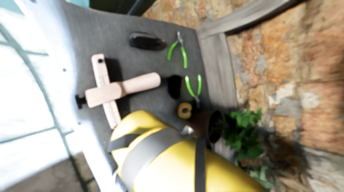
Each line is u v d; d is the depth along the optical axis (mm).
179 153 75
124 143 90
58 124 751
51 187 729
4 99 630
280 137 397
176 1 588
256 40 388
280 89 368
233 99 447
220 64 451
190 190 53
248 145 235
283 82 365
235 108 448
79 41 205
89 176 862
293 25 324
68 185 777
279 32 338
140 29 304
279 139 402
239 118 266
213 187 50
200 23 550
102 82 215
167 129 101
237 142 236
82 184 832
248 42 401
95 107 231
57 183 743
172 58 381
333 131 324
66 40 191
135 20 293
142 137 90
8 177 648
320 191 383
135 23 293
